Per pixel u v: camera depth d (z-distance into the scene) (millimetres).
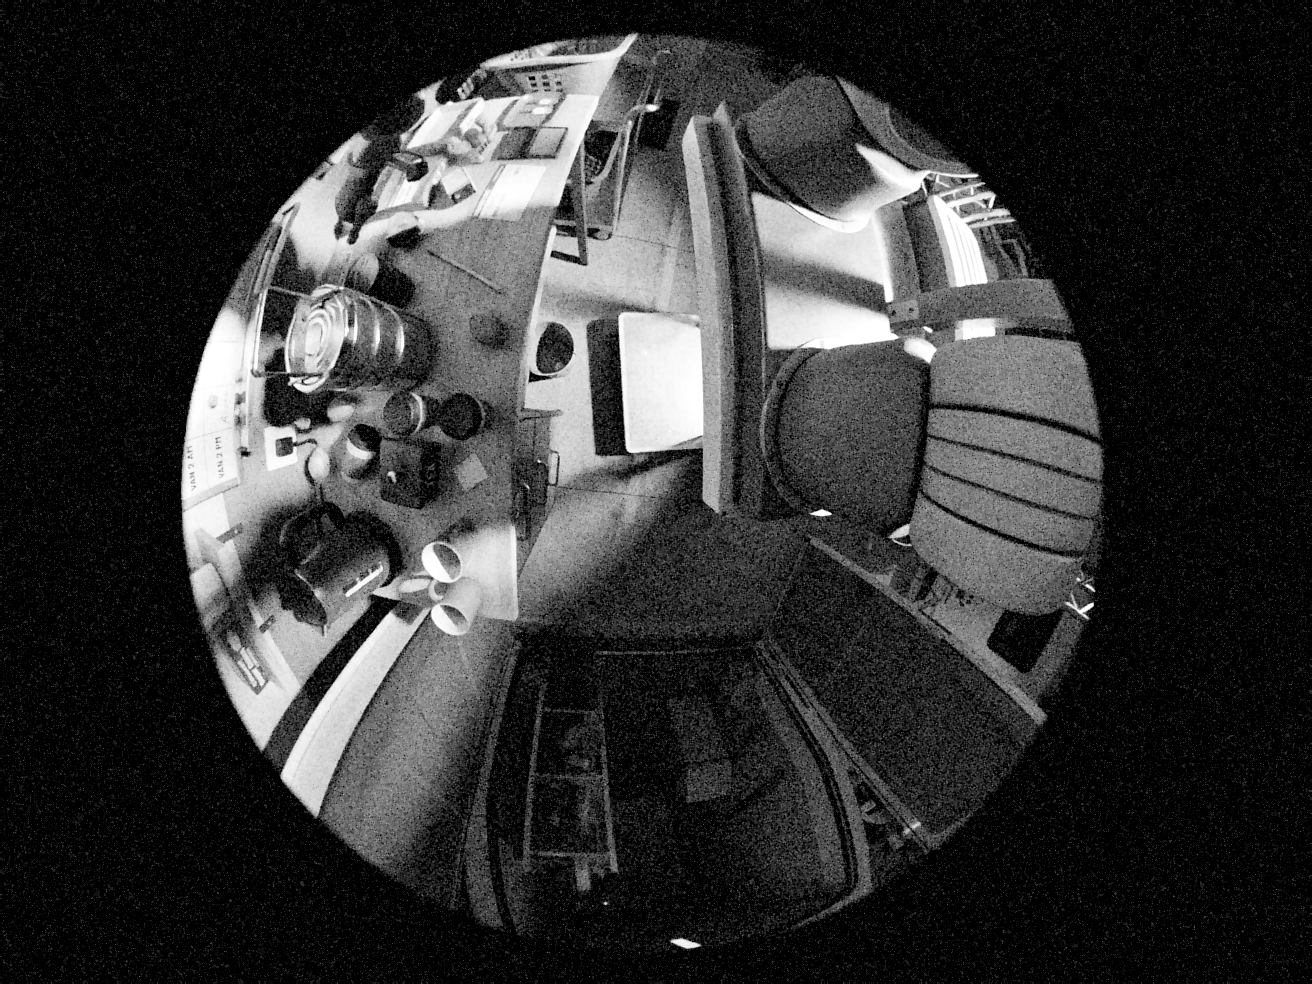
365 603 564
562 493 1373
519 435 568
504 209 315
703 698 1991
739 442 242
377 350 247
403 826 220
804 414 169
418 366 351
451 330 372
